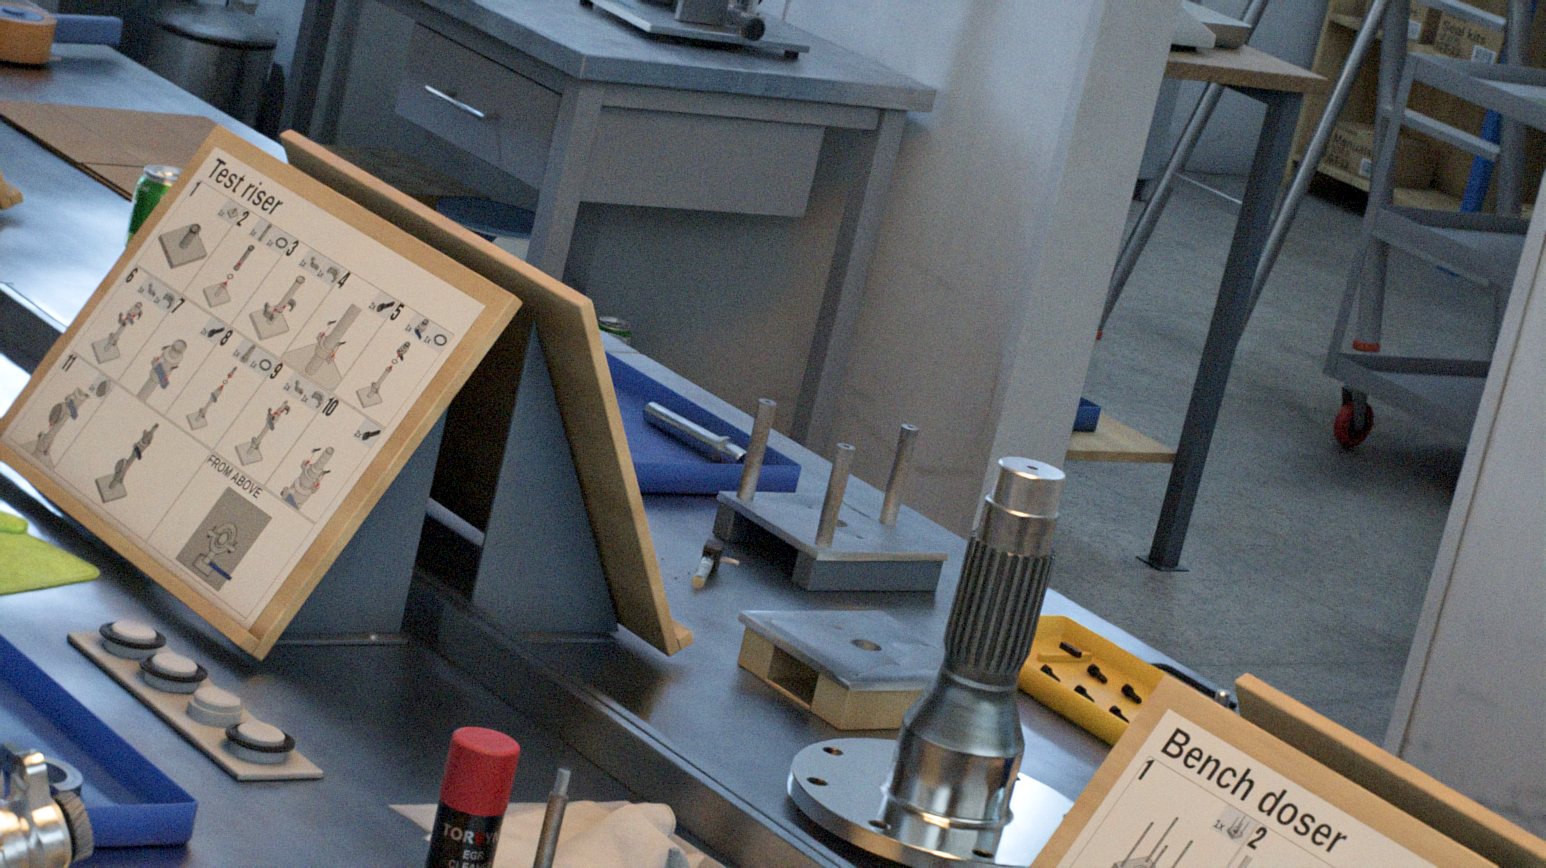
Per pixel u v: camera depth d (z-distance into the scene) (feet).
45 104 15.419
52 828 8.090
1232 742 8.114
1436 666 19.049
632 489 10.535
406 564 10.430
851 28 22.464
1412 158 36.832
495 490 10.528
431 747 9.783
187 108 16.048
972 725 9.852
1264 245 28.278
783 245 22.882
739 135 21.266
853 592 11.837
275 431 10.379
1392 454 27.996
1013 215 21.406
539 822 9.452
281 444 10.338
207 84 26.325
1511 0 28.872
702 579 11.507
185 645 10.062
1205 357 23.521
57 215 13.914
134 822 8.724
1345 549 25.191
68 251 13.481
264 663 10.074
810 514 12.050
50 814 8.100
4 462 10.923
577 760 9.936
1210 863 7.992
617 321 22.632
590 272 24.285
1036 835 9.935
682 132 21.038
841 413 22.459
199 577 10.263
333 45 26.529
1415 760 19.136
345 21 26.425
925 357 21.926
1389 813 7.805
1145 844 8.110
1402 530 25.996
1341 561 24.887
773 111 21.199
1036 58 21.293
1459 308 33.740
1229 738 8.123
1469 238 27.780
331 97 26.531
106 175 14.536
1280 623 23.230
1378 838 7.789
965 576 9.842
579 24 20.986
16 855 8.023
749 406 23.086
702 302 23.441
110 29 16.627
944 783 9.863
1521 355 18.686
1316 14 37.281
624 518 10.616
